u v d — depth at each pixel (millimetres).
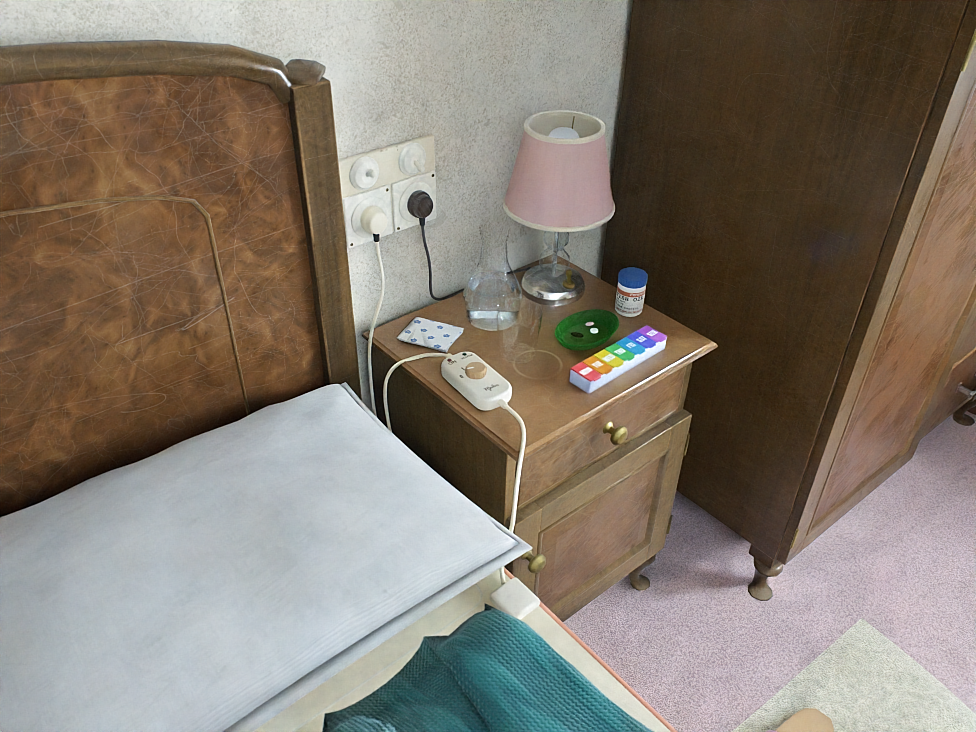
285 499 968
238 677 825
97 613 843
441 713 742
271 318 1193
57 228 943
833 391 1408
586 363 1271
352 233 1278
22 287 950
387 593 908
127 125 939
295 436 1084
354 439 1087
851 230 1270
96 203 958
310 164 1093
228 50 971
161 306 1072
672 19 1375
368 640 901
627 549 1568
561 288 1447
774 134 1309
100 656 812
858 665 1608
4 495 1058
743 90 1322
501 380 1236
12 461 1043
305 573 894
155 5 963
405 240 1377
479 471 1265
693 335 1382
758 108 1314
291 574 893
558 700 736
